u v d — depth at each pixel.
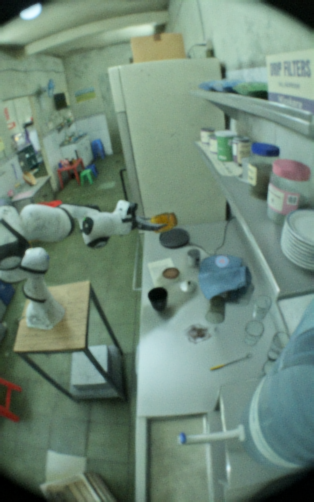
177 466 0.559
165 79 1.043
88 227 0.857
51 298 1.056
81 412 1.416
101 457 1.130
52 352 0.985
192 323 0.975
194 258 1.205
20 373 1.678
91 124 5.880
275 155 0.535
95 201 4.054
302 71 0.234
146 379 0.802
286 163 0.474
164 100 1.121
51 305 1.051
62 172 5.058
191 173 1.393
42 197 4.698
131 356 1.780
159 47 1.011
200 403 0.700
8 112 5.117
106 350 1.574
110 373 1.511
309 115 0.194
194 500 0.438
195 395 0.727
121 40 4.080
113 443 1.218
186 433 0.659
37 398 1.497
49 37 2.523
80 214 0.916
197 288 1.124
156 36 0.962
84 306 1.158
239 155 0.795
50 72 4.059
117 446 1.199
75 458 1.112
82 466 1.064
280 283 0.391
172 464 0.567
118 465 1.081
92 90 5.255
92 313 2.170
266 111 0.298
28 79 3.228
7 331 2.056
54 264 2.827
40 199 4.630
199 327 0.955
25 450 1.114
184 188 1.456
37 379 1.638
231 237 1.391
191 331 0.945
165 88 1.077
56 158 4.737
